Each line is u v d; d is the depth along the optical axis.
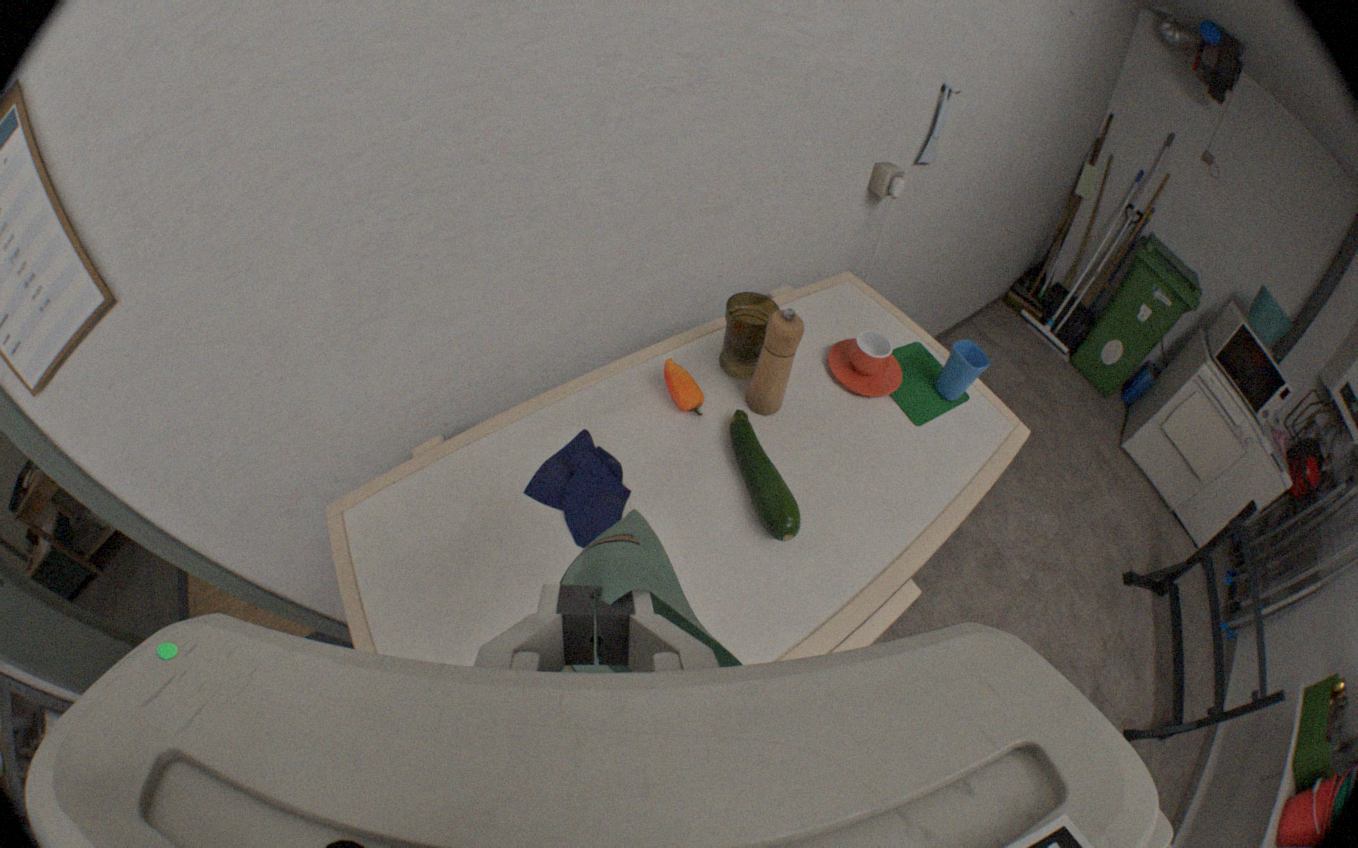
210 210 0.220
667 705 0.062
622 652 0.105
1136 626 1.125
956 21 0.495
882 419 0.642
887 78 0.577
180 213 0.192
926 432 0.631
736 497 0.557
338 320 0.422
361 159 0.310
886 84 0.589
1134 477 1.602
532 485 0.553
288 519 0.556
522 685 0.063
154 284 0.207
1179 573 1.029
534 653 0.082
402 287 0.454
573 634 0.102
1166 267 1.200
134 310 0.198
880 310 0.807
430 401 0.611
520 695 0.060
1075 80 0.846
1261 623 0.405
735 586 0.490
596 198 0.527
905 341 0.756
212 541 0.451
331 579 0.727
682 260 0.707
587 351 0.744
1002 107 0.800
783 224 0.771
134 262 0.172
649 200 0.576
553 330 0.663
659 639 0.093
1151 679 0.960
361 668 0.056
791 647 0.449
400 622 0.435
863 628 0.461
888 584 0.490
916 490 0.570
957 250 1.358
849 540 0.526
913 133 0.736
